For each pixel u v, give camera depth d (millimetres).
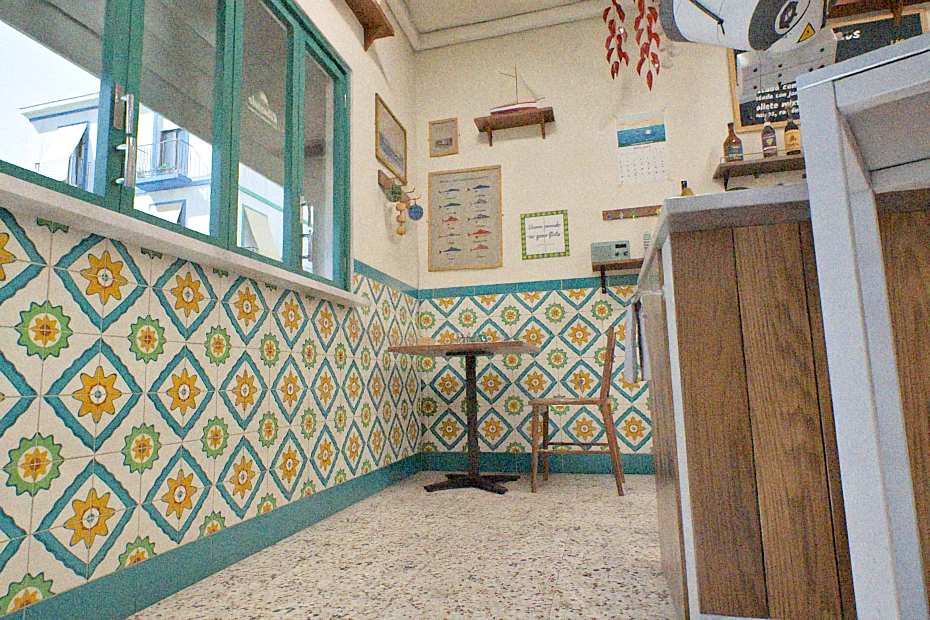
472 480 2939
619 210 3383
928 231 983
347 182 2740
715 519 1017
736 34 739
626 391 3257
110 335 1352
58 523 1195
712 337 1056
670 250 1101
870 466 522
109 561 1310
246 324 1874
